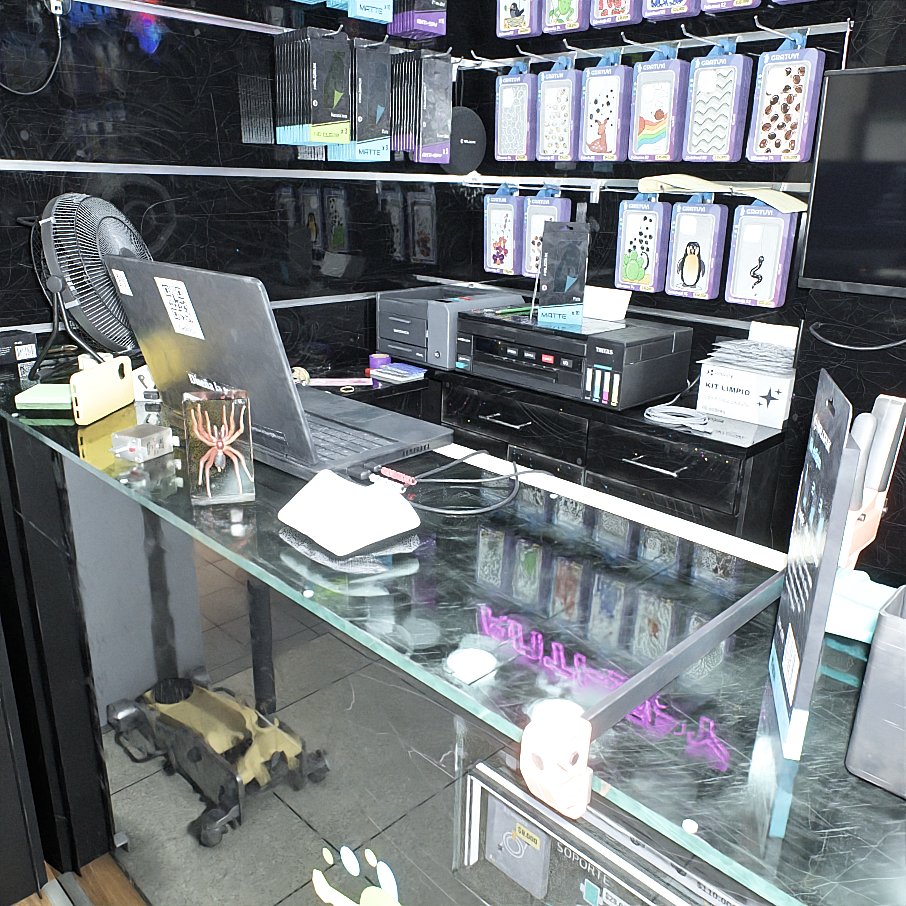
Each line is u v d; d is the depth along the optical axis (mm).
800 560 492
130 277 934
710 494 1524
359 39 1726
